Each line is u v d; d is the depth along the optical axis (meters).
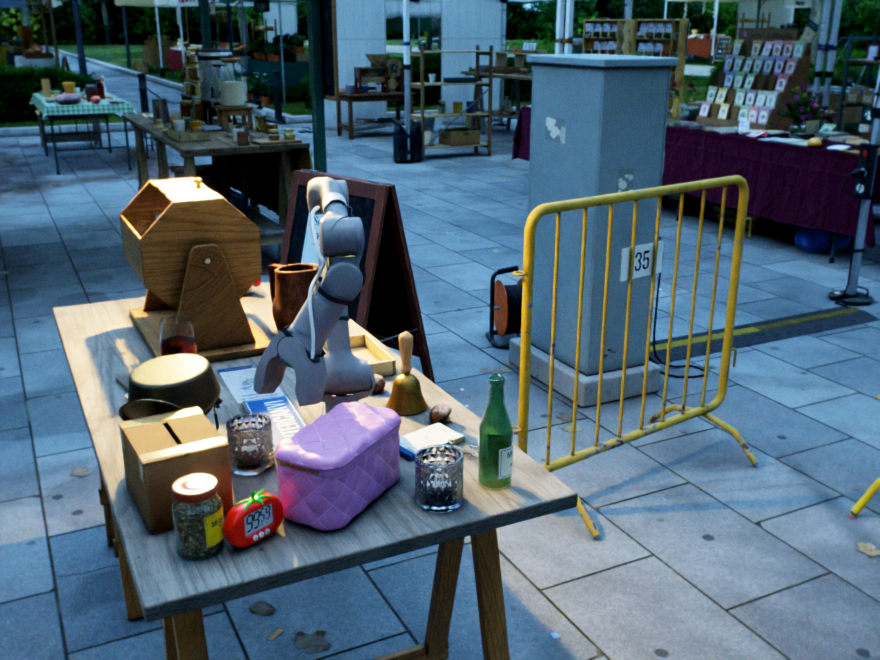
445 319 4.809
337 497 1.363
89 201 7.977
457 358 4.247
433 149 11.364
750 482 3.101
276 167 6.224
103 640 2.299
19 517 2.869
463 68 13.603
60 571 2.587
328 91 5.159
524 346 2.680
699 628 2.349
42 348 4.364
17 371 4.075
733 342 4.429
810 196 5.912
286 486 1.386
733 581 2.548
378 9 12.753
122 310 2.453
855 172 4.870
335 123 12.941
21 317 4.825
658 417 3.528
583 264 2.746
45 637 2.309
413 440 1.665
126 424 1.465
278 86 14.068
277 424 1.737
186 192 2.110
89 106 9.145
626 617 2.392
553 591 2.501
